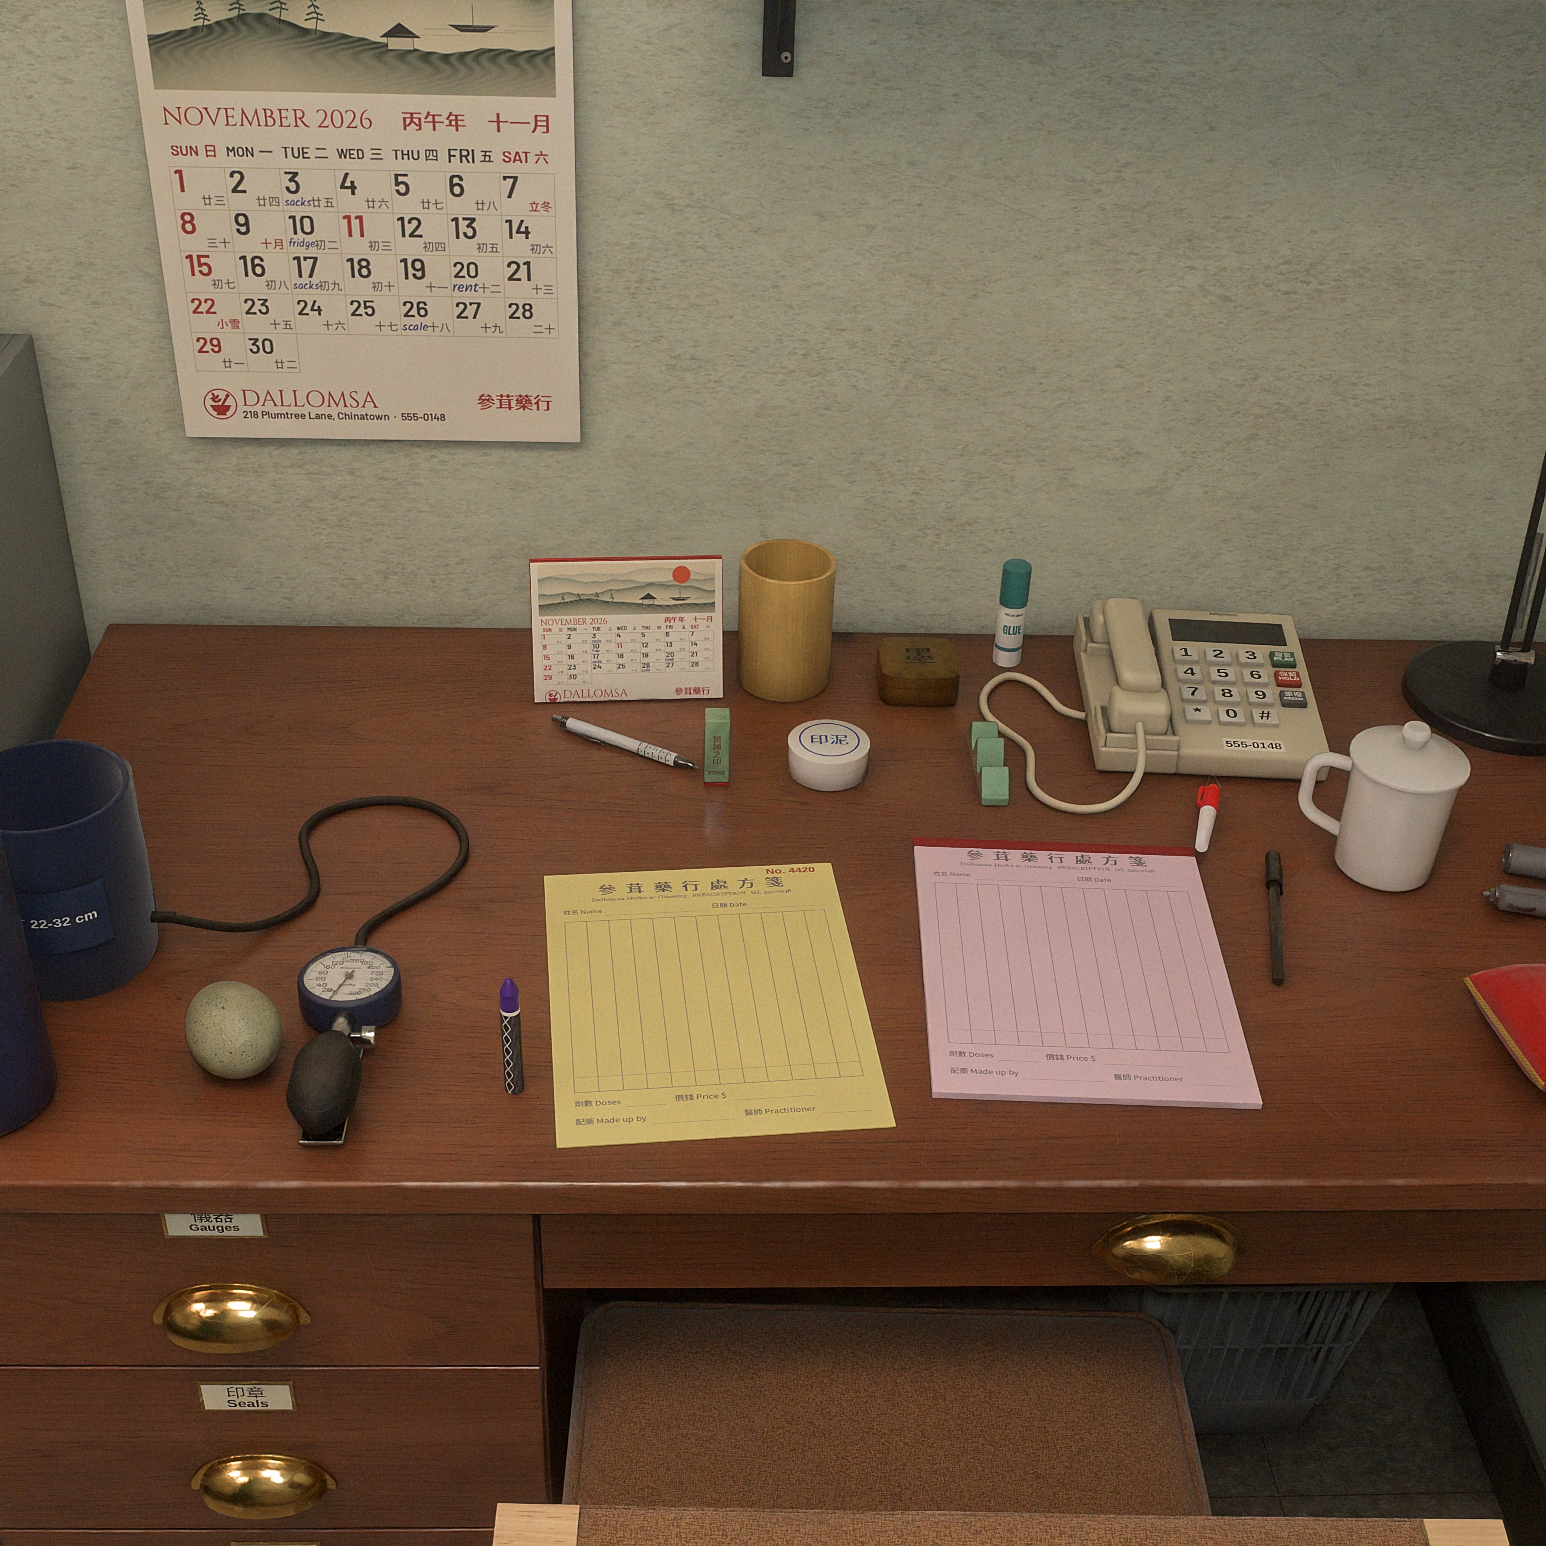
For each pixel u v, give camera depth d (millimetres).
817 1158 1205
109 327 1565
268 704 1613
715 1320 1435
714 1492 1303
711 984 1337
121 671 1648
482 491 1661
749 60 1465
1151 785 1561
